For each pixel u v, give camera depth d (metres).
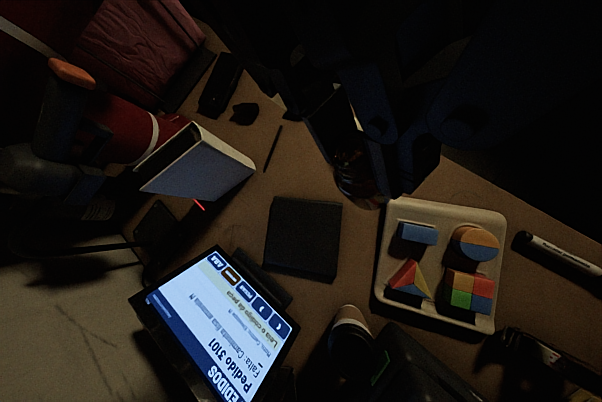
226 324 0.308
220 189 0.420
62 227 0.436
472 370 0.289
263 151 0.444
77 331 0.311
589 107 0.911
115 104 0.354
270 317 0.341
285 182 0.417
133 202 0.522
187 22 0.479
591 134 0.893
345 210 0.375
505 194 0.314
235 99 0.489
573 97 0.933
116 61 0.425
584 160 0.885
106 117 0.332
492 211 0.307
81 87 0.218
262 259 0.402
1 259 0.323
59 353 0.279
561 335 0.271
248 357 0.285
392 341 0.276
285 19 0.059
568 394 0.260
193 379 0.247
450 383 0.238
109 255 0.454
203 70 0.526
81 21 0.235
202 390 0.242
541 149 0.933
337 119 0.089
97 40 0.386
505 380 0.278
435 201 0.338
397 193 0.078
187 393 0.337
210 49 0.541
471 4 1.129
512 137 0.971
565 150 0.908
